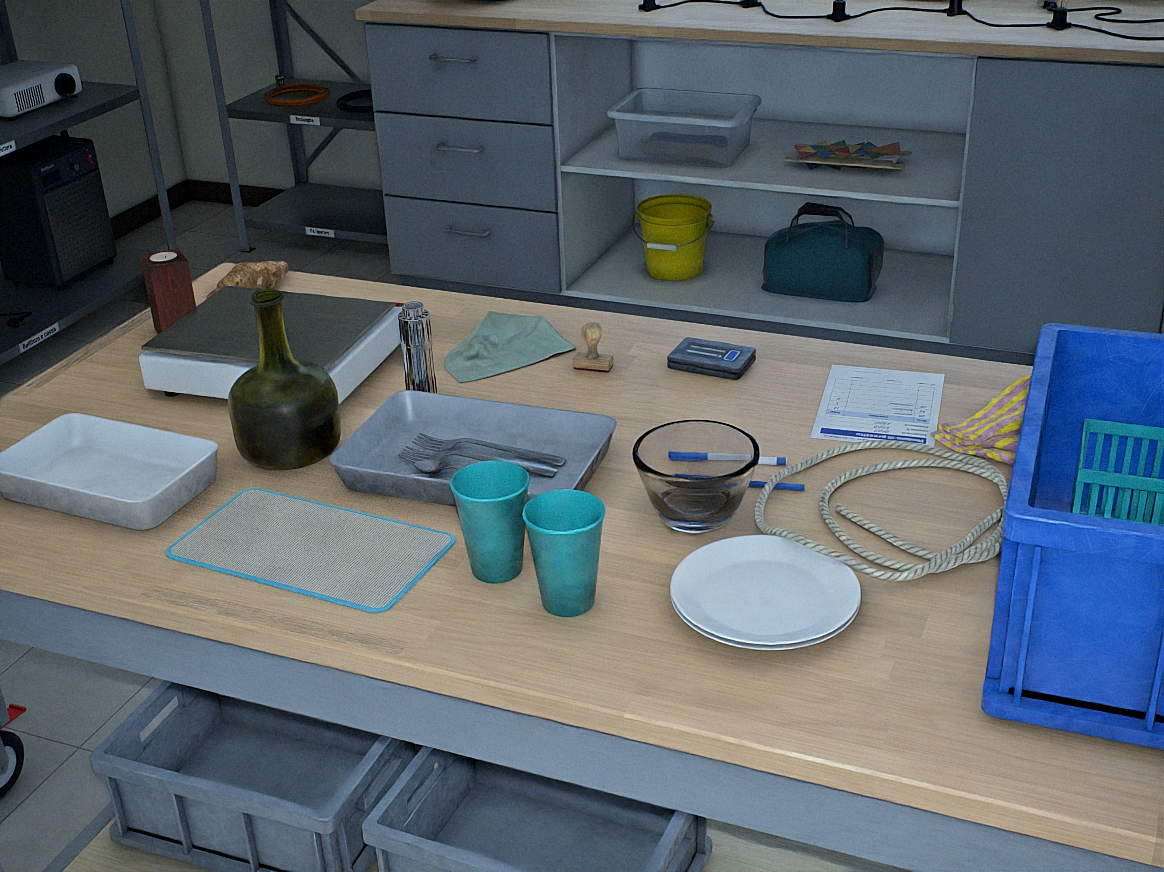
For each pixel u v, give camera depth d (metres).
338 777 2.201
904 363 1.906
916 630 1.386
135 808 2.070
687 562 1.463
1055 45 3.376
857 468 1.665
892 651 1.358
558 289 4.223
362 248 4.879
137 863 2.080
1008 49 3.409
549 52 3.893
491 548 1.453
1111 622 1.186
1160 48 3.312
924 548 1.512
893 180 3.830
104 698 2.769
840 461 1.681
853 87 4.239
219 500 1.653
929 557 1.488
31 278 4.319
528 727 1.400
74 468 1.725
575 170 4.043
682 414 1.800
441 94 4.068
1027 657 1.230
